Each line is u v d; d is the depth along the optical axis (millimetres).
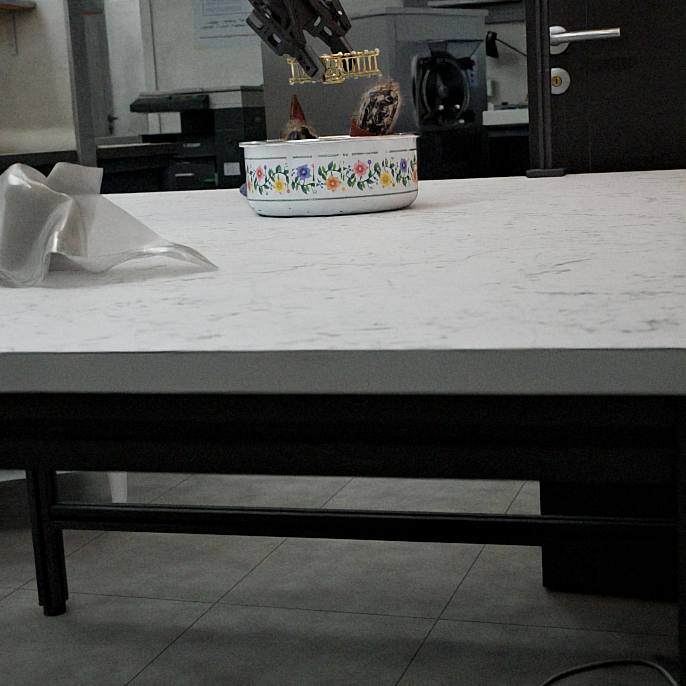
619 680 2055
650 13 2192
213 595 2533
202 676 2159
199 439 632
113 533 2966
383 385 584
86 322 719
